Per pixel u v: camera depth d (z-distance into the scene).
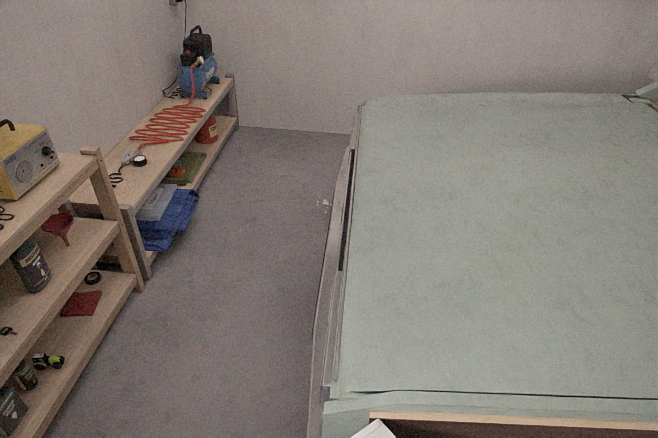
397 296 1.157
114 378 1.820
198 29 3.043
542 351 1.001
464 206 1.428
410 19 3.098
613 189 1.458
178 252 2.445
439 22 3.094
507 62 3.219
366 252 1.307
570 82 3.268
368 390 0.975
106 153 2.413
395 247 1.305
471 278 1.185
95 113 2.282
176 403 1.746
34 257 1.519
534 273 1.185
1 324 1.452
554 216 1.362
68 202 2.016
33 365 1.657
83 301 1.956
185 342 1.975
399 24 3.125
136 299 2.162
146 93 2.798
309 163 3.278
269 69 3.408
